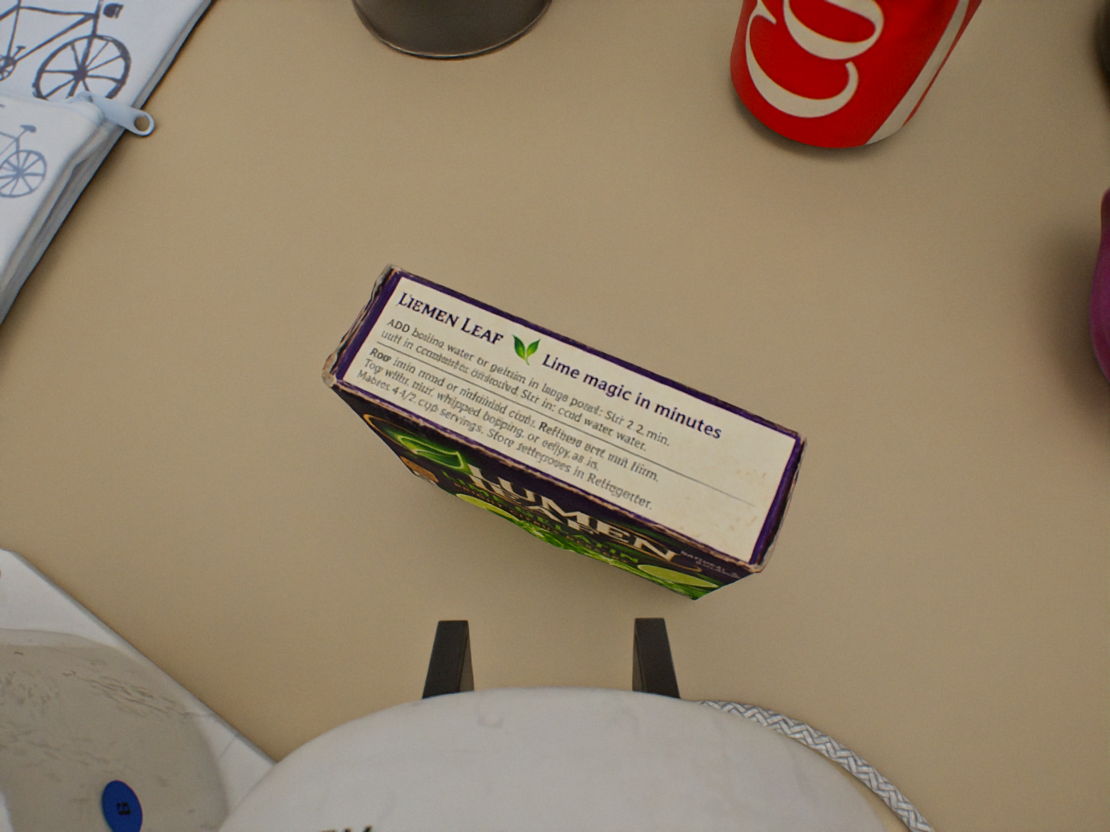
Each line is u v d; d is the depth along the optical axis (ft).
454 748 0.209
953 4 0.564
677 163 0.758
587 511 0.435
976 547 0.615
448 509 0.653
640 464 0.412
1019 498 0.626
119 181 0.794
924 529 0.623
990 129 0.751
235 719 0.604
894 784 0.560
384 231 0.751
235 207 0.772
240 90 0.825
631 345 0.694
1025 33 0.790
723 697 0.589
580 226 0.740
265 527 0.657
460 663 0.311
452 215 0.753
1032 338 0.673
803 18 0.606
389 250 0.744
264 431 0.687
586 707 0.224
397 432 0.473
